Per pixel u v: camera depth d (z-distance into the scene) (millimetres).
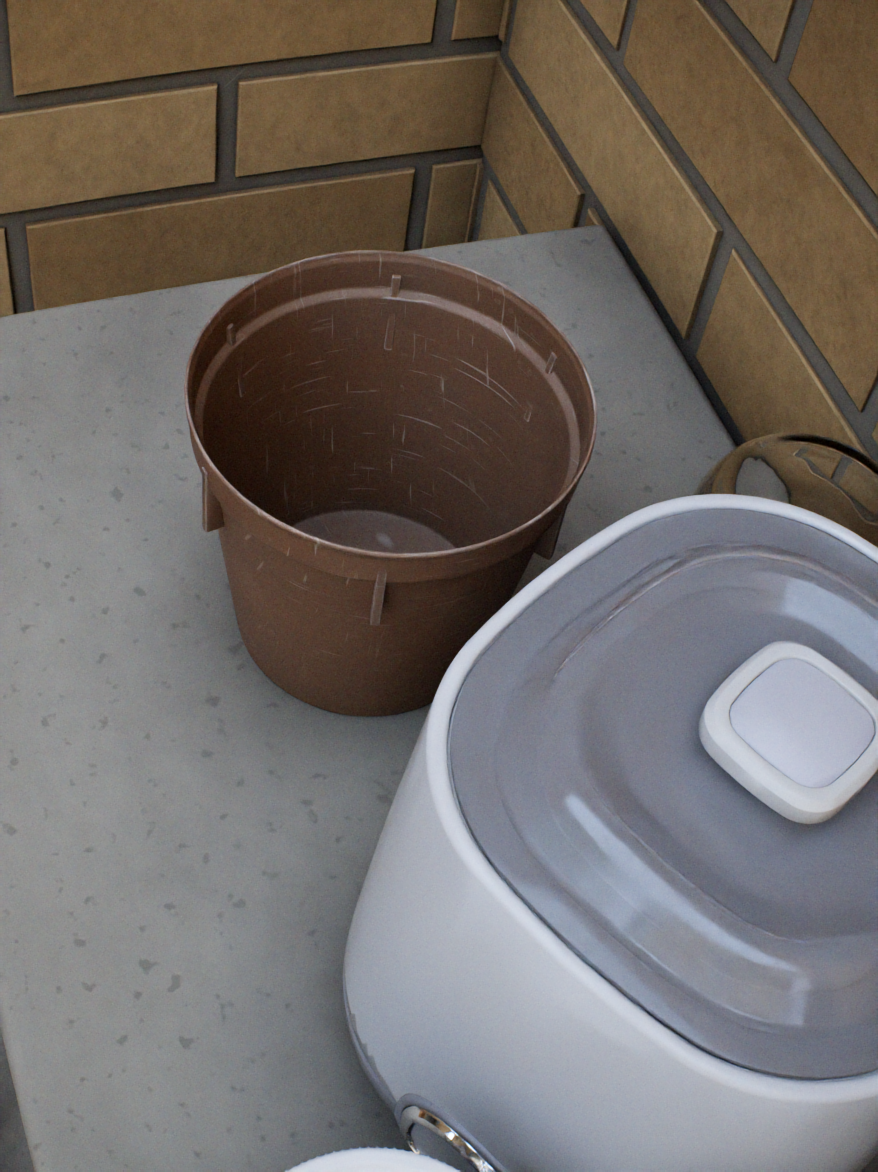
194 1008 490
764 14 571
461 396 563
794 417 619
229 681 564
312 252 903
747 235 621
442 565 463
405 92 830
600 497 635
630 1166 358
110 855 518
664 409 668
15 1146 1104
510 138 833
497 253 715
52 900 506
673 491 641
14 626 567
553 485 522
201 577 589
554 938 330
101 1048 478
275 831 531
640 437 657
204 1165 460
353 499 608
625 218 722
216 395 516
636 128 690
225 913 511
